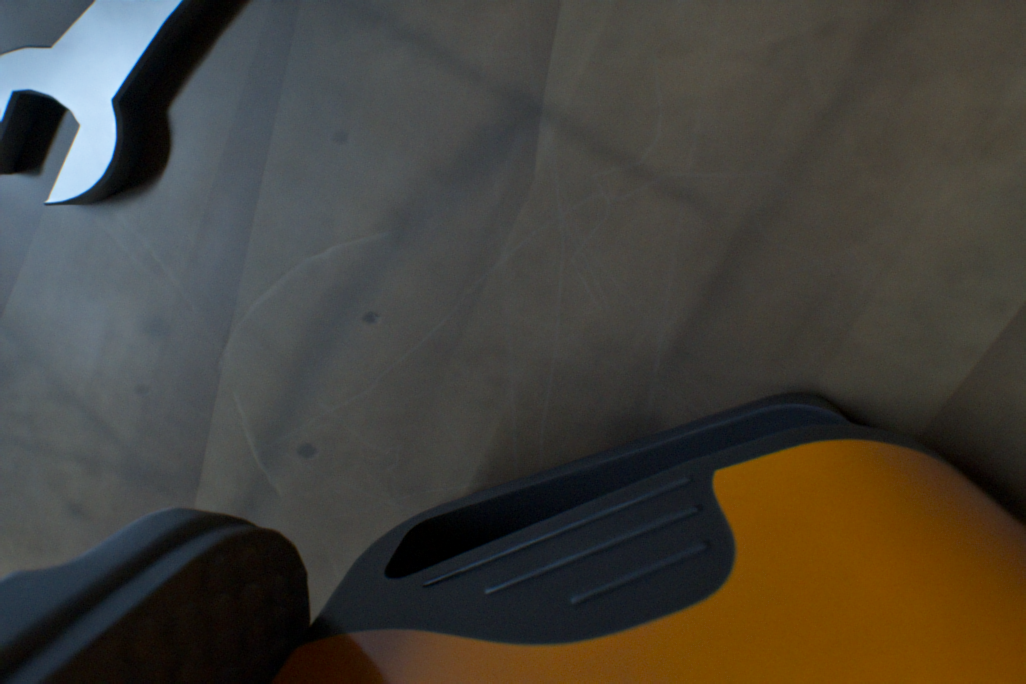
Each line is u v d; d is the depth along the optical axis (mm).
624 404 81
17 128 91
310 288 88
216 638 55
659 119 74
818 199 72
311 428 92
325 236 86
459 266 83
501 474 87
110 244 94
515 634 51
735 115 72
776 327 75
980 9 65
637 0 72
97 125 86
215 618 54
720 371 78
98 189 88
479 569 63
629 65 74
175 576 50
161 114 89
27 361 102
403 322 86
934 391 73
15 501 108
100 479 103
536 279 81
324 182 85
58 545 107
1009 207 68
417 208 83
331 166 84
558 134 77
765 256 74
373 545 82
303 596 70
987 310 70
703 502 57
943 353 72
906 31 67
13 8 91
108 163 86
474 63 78
